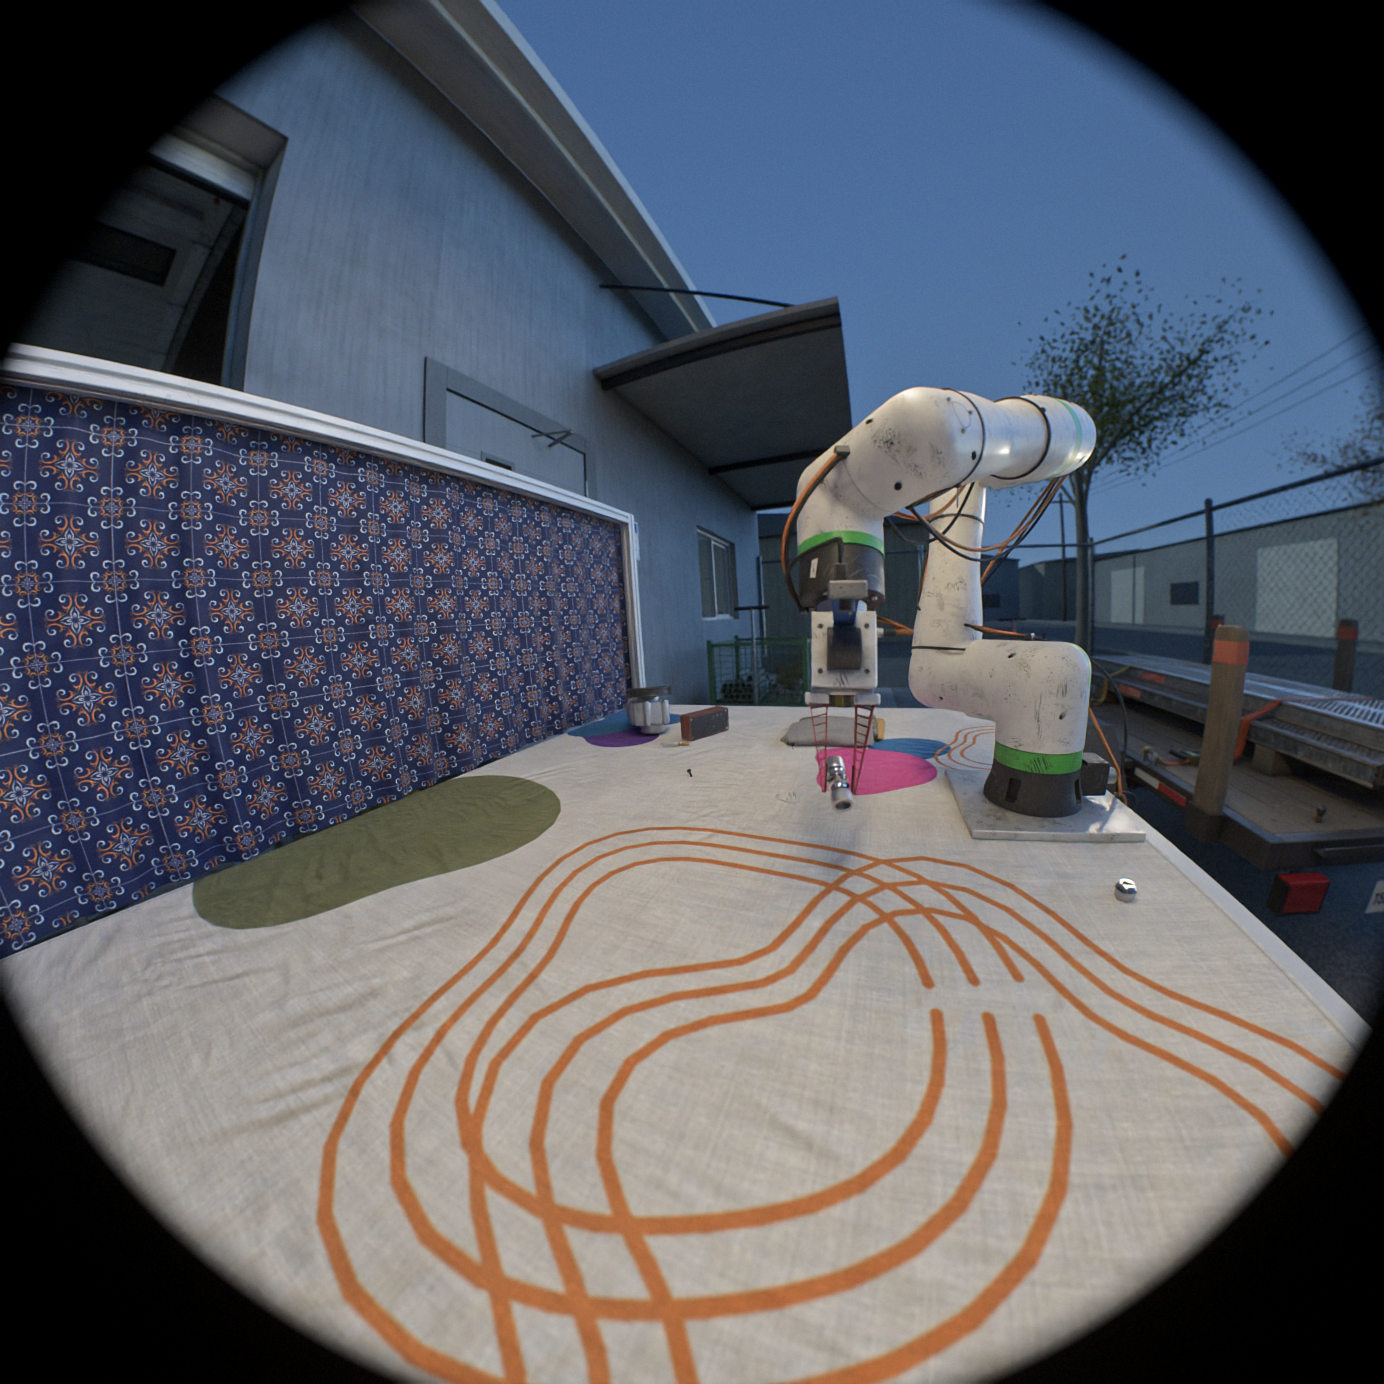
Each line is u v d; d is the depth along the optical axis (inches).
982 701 23.26
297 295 31.90
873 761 33.86
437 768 35.43
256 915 14.99
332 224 32.75
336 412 39.23
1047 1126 6.50
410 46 30.01
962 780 26.66
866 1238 5.26
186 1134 5.42
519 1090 9.07
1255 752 36.04
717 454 144.42
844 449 15.52
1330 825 21.97
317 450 23.82
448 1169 6.68
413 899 17.78
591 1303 4.37
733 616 195.07
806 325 71.28
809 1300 4.31
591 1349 3.59
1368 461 36.69
